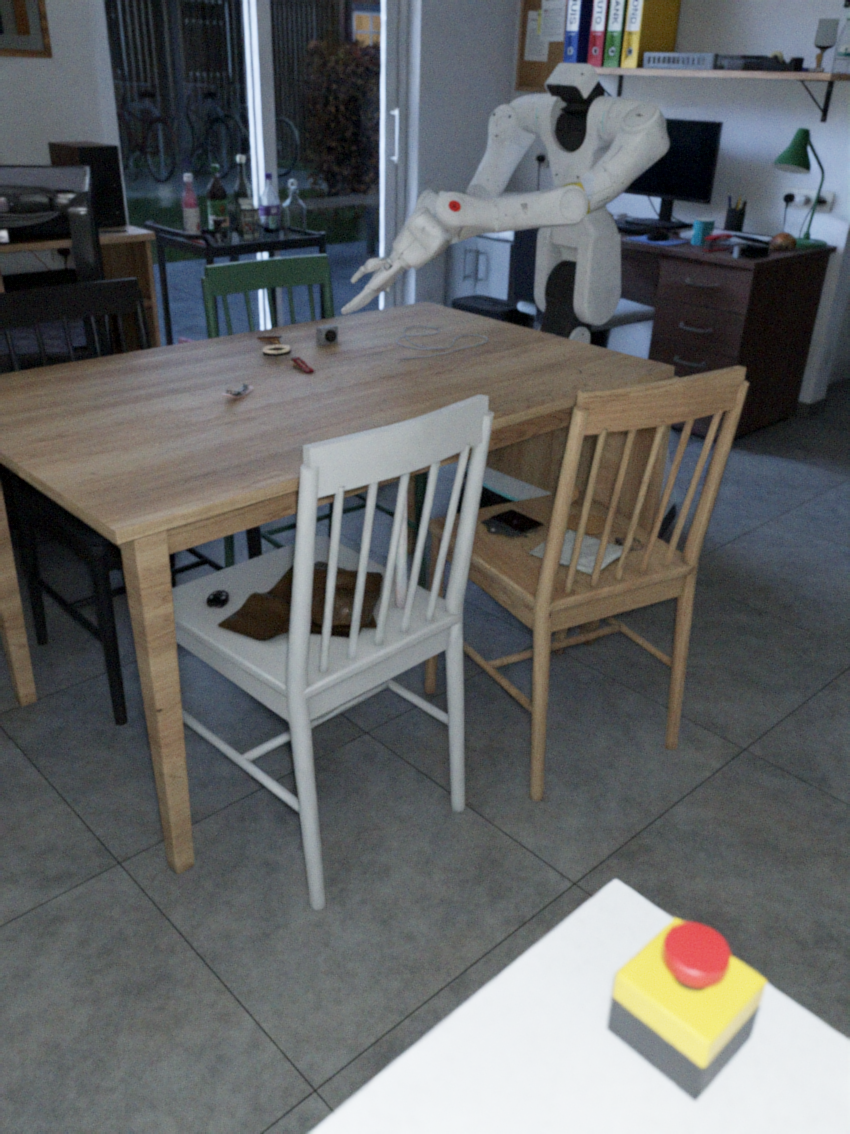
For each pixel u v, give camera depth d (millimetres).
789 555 3068
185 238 3553
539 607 1823
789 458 3851
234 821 1921
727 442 1830
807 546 3131
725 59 4082
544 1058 612
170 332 3989
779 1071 610
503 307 4329
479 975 1613
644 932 704
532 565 1959
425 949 1657
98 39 3635
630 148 2293
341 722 2220
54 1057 1462
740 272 3643
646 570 1954
